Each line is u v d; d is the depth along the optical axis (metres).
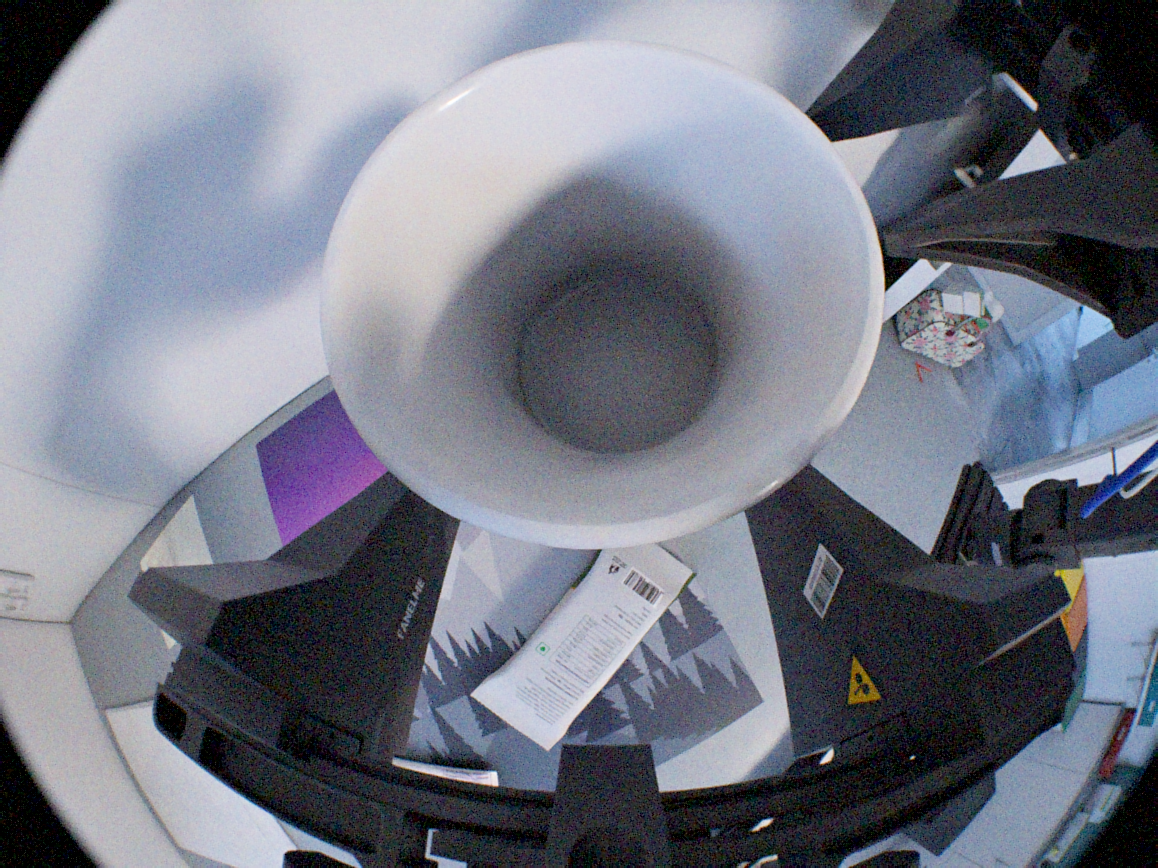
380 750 0.055
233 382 0.264
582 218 0.104
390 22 0.106
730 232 0.082
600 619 0.274
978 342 1.122
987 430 1.315
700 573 0.309
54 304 0.066
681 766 0.266
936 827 0.525
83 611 0.238
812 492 0.068
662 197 0.089
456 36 0.134
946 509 1.221
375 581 0.061
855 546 0.054
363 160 0.183
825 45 0.201
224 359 0.237
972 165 0.328
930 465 1.265
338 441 0.328
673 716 0.278
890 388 1.340
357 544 0.057
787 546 0.074
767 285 0.075
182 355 0.199
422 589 0.077
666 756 0.268
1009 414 1.345
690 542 0.315
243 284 0.199
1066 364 1.495
